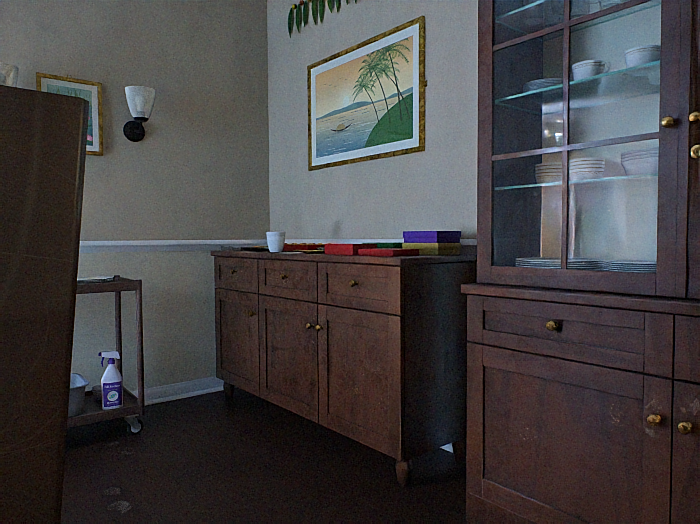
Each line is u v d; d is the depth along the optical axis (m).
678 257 1.271
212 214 3.242
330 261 2.203
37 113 0.139
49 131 0.141
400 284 1.912
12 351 0.136
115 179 2.885
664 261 1.300
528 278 1.590
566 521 1.477
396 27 2.512
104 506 1.867
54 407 0.143
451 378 2.100
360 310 2.090
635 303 1.303
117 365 2.832
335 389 2.240
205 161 3.204
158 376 3.063
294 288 2.458
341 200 2.906
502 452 1.642
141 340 2.521
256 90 3.406
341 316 2.181
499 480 1.654
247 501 1.897
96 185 2.826
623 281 1.377
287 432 2.567
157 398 3.050
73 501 1.904
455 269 2.096
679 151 1.262
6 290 0.135
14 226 0.136
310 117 3.079
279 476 2.094
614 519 1.382
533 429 1.557
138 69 2.944
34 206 0.139
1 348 0.135
